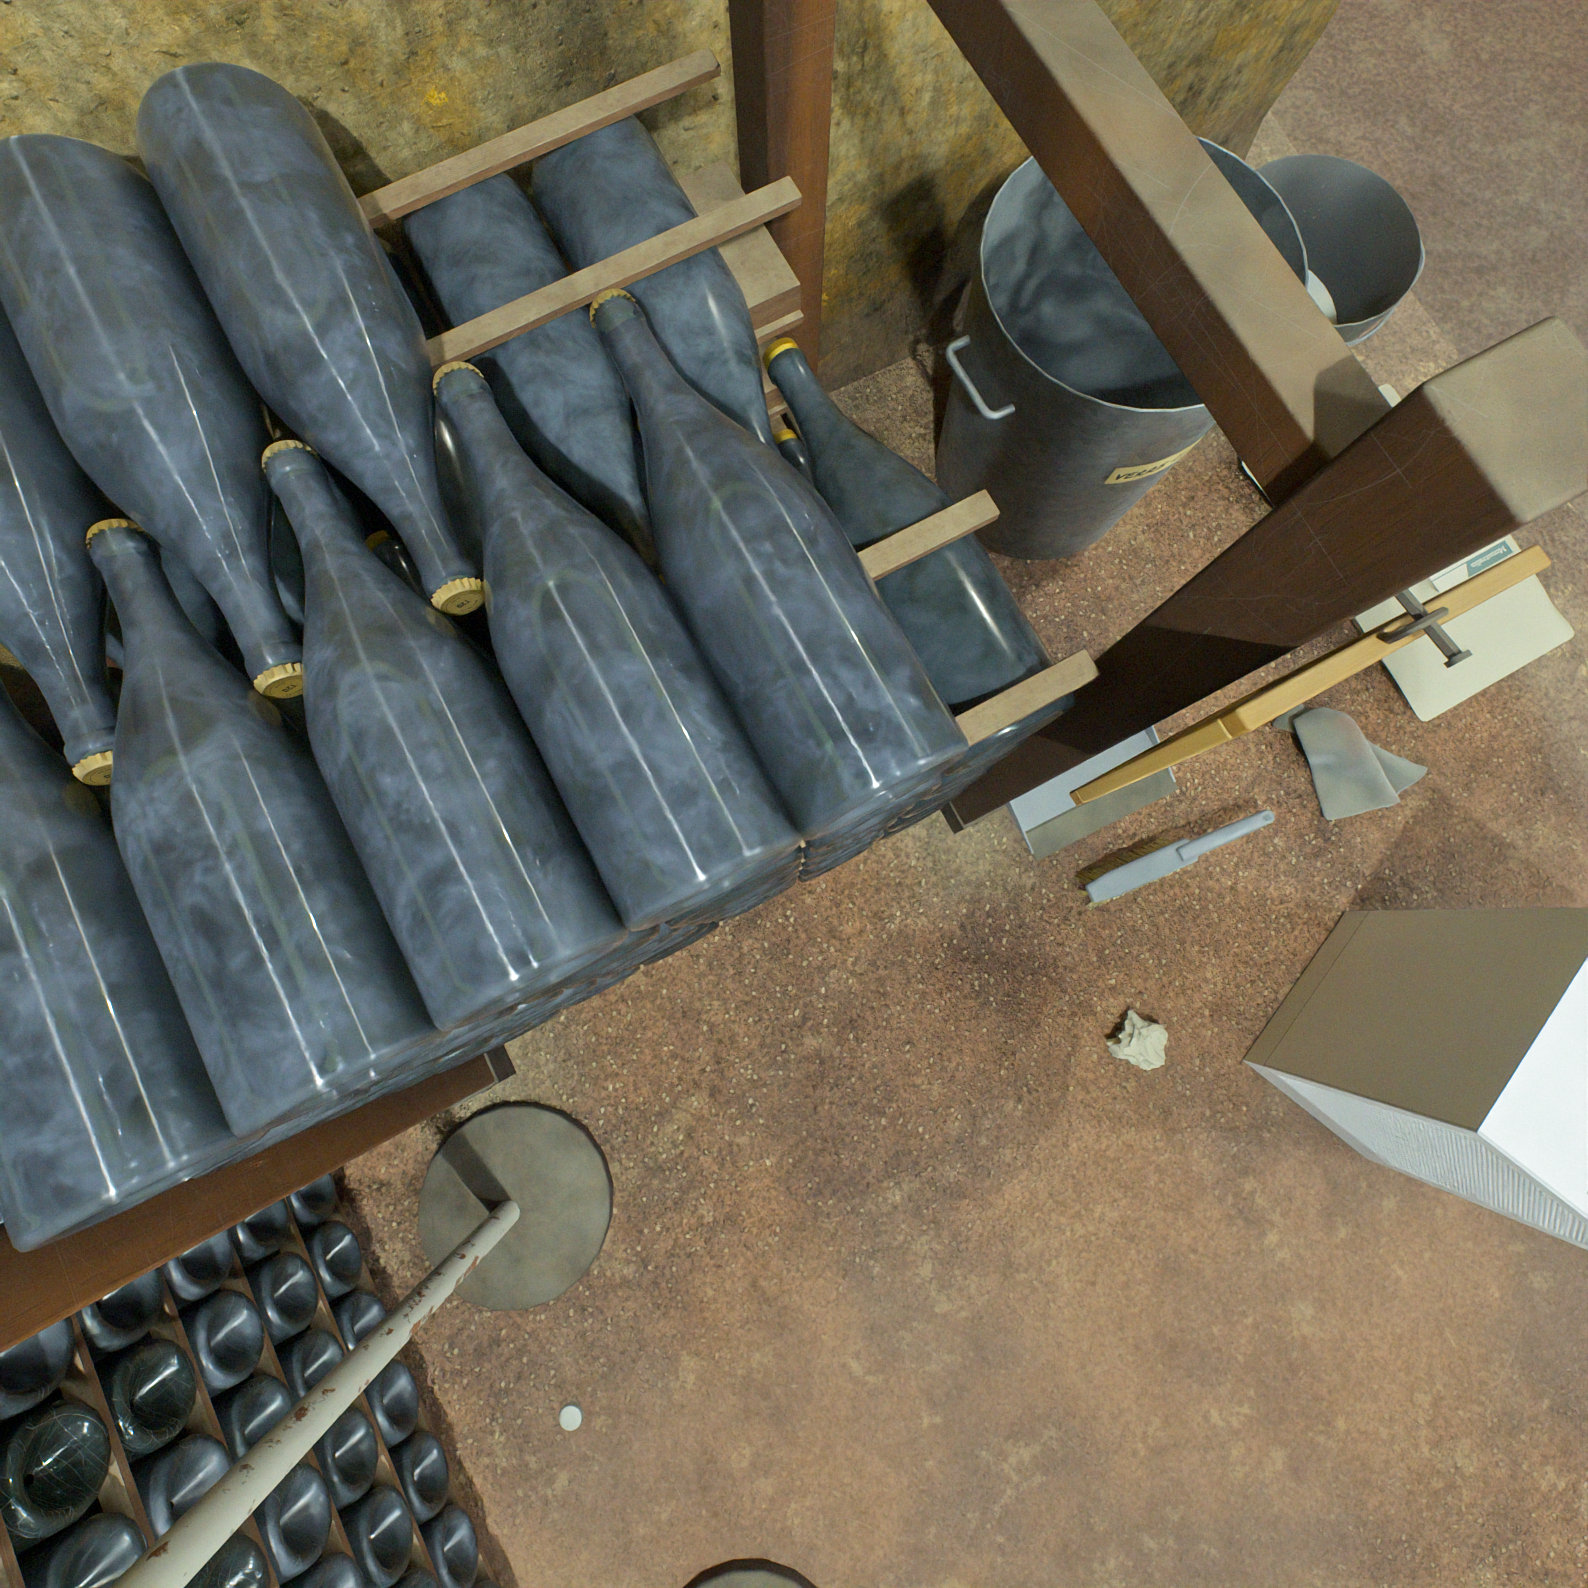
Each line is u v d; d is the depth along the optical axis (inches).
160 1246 20.08
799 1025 45.51
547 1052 45.25
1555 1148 29.66
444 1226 42.56
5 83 21.23
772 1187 44.06
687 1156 44.32
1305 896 46.85
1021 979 45.99
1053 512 43.66
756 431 25.10
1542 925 33.74
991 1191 44.07
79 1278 17.90
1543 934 33.38
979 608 22.59
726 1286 43.20
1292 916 46.65
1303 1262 43.48
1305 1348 42.74
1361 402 13.46
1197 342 14.55
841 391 52.34
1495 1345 42.79
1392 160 59.31
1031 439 38.36
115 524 19.57
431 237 24.98
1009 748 27.19
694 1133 44.53
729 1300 43.08
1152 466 39.09
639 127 26.09
